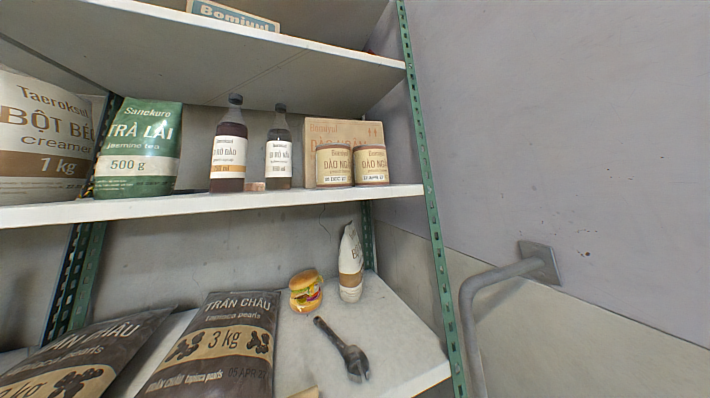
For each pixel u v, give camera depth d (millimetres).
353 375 330
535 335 288
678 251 184
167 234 588
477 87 384
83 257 496
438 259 401
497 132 346
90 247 507
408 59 519
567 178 258
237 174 384
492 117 355
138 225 570
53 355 327
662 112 193
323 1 643
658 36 196
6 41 366
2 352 439
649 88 201
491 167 355
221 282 605
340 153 405
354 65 486
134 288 536
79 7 304
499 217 340
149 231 575
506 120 332
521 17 313
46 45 379
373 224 832
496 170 346
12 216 220
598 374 229
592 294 235
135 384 341
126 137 360
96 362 318
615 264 219
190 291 575
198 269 593
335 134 543
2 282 461
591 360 235
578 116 249
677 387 183
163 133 391
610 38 226
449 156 447
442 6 477
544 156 282
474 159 387
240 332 370
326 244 744
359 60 467
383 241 742
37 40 366
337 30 769
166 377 287
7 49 385
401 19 550
